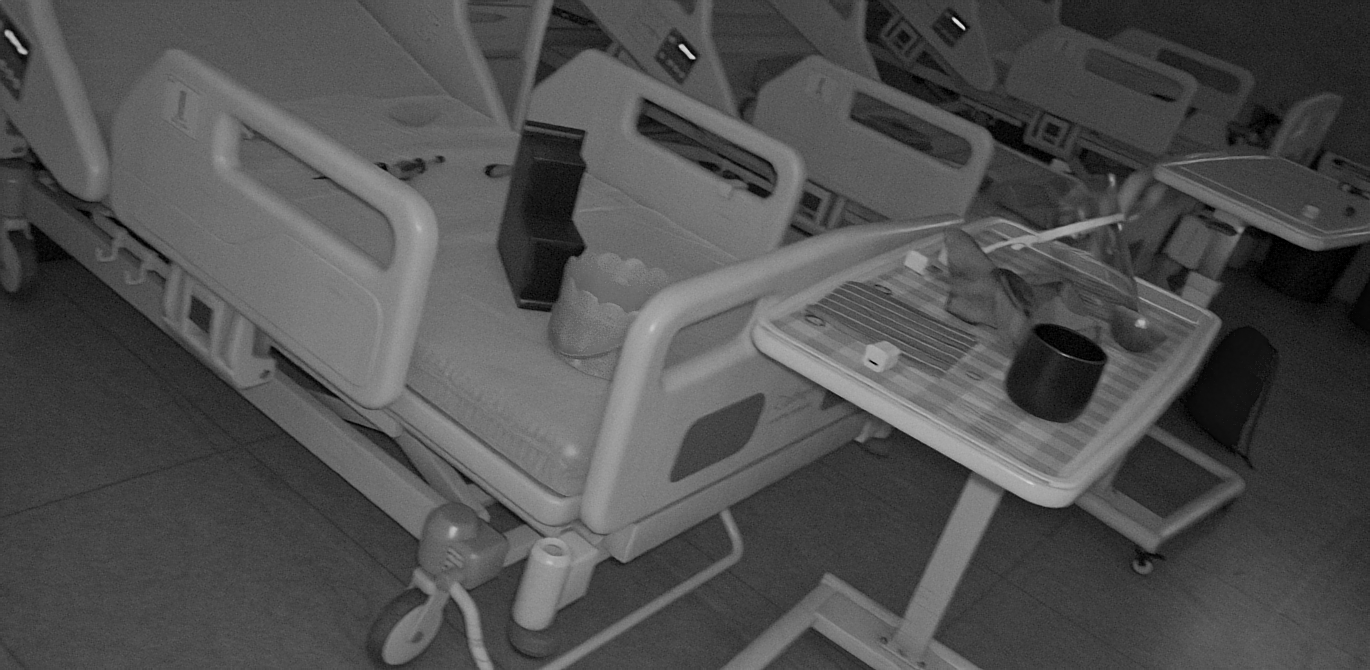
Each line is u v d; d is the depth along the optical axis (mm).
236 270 1809
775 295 1643
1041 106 4879
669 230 2406
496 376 1690
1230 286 5721
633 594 2368
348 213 2027
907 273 1714
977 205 3297
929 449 3301
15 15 2054
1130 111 4682
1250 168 3162
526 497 1636
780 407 1843
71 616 1914
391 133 2424
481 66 2785
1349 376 5008
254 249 1774
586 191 2463
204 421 2464
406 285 1602
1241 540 3365
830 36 4391
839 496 2935
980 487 2131
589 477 1534
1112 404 1498
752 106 3616
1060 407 1366
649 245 2296
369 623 2090
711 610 2396
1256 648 2878
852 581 2630
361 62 2680
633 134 2562
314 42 2645
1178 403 4161
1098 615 2803
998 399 1410
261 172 2075
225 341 1924
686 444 1636
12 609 1891
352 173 1622
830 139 3380
